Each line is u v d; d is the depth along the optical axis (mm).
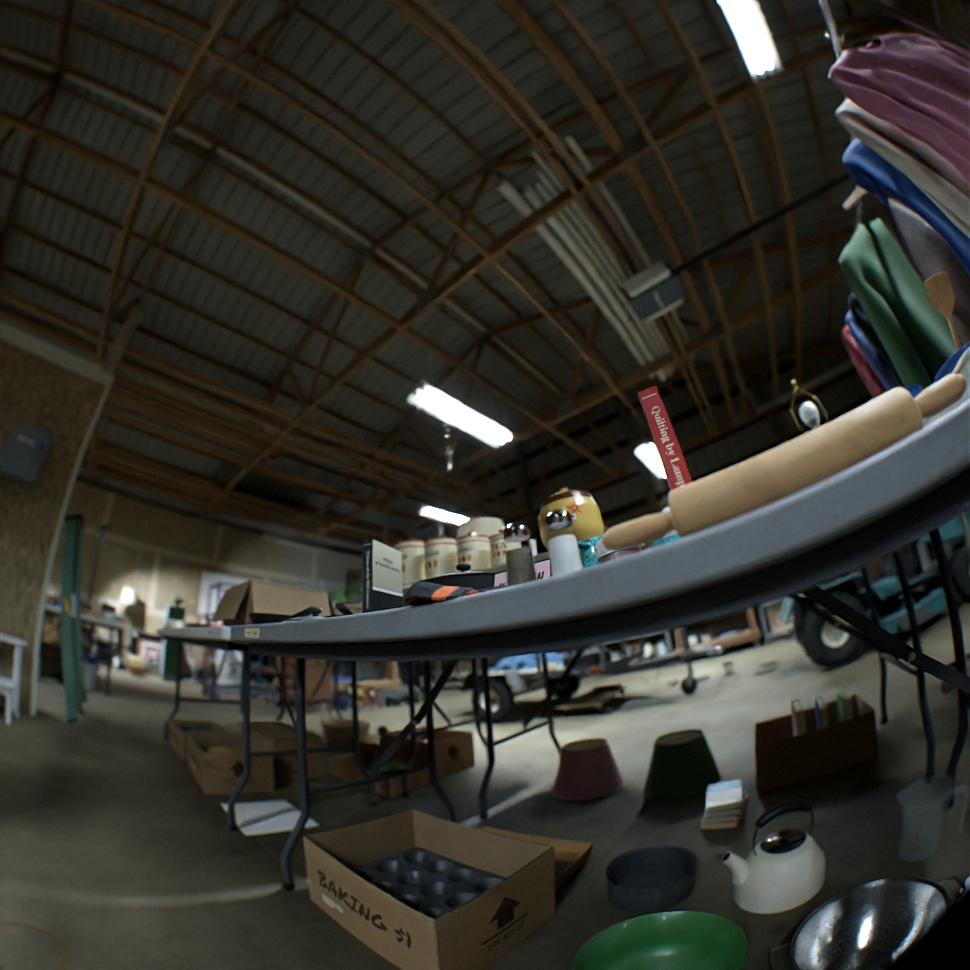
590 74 2232
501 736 2301
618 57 2002
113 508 5842
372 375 6428
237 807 963
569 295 5161
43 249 3126
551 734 1452
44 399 1866
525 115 2739
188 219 3807
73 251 3363
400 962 287
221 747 1363
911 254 426
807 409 813
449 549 1289
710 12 1277
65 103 2058
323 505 8446
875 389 855
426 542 1324
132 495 6333
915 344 524
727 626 4242
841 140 1670
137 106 2575
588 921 369
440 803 1181
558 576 357
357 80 2619
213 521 7481
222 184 3674
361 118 3027
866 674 1037
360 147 1915
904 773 273
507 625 376
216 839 688
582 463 7070
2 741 653
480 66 2346
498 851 585
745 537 244
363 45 2255
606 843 686
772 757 683
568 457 7402
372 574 919
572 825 850
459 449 8412
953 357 259
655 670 4250
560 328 3356
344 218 4401
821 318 3843
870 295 634
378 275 5225
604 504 6515
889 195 471
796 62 1057
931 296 269
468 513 8672
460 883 504
